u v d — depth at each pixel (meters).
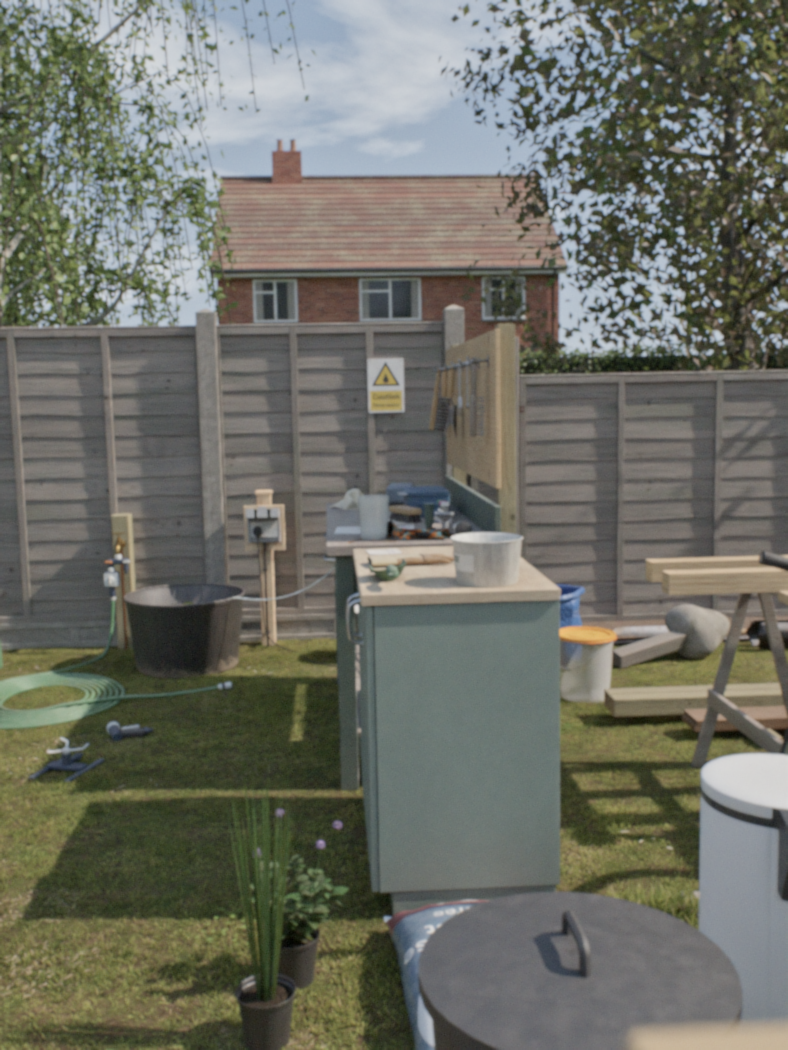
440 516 3.892
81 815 3.482
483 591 2.638
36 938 2.688
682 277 9.844
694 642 5.314
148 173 8.617
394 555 3.268
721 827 2.037
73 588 5.868
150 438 5.797
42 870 3.059
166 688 4.985
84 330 5.687
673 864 3.029
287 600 5.953
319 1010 2.331
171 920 2.764
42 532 5.820
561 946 1.500
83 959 2.565
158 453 5.806
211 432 5.769
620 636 5.907
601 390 6.153
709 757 3.920
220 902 2.857
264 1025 2.178
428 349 5.834
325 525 5.913
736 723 3.547
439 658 2.659
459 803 2.709
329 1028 2.269
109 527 5.840
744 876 2.003
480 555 2.670
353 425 5.855
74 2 8.990
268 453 5.848
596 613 6.311
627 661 5.205
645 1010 1.364
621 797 3.545
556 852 2.741
